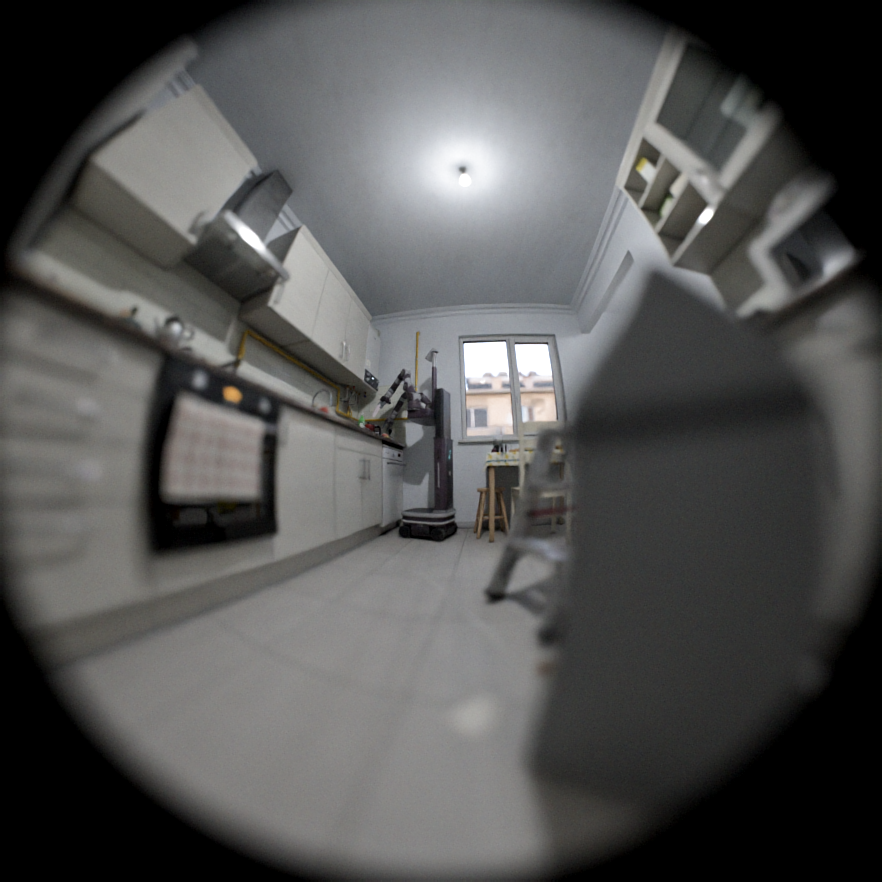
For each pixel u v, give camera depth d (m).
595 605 0.225
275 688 0.339
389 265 2.326
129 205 0.303
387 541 2.135
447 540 2.211
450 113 0.791
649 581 0.193
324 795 0.124
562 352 2.883
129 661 0.194
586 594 0.235
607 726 0.151
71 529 0.183
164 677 0.216
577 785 0.128
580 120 0.696
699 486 0.179
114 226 0.329
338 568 1.352
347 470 1.726
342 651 0.570
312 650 0.541
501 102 0.691
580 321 2.838
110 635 0.202
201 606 0.526
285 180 1.111
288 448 1.136
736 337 0.155
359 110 0.727
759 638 0.085
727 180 0.285
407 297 2.905
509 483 2.752
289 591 0.923
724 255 0.556
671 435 0.208
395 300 2.953
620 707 0.154
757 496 0.129
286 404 1.137
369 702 0.369
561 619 0.247
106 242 0.342
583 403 0.278
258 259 0.959
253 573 0.836
